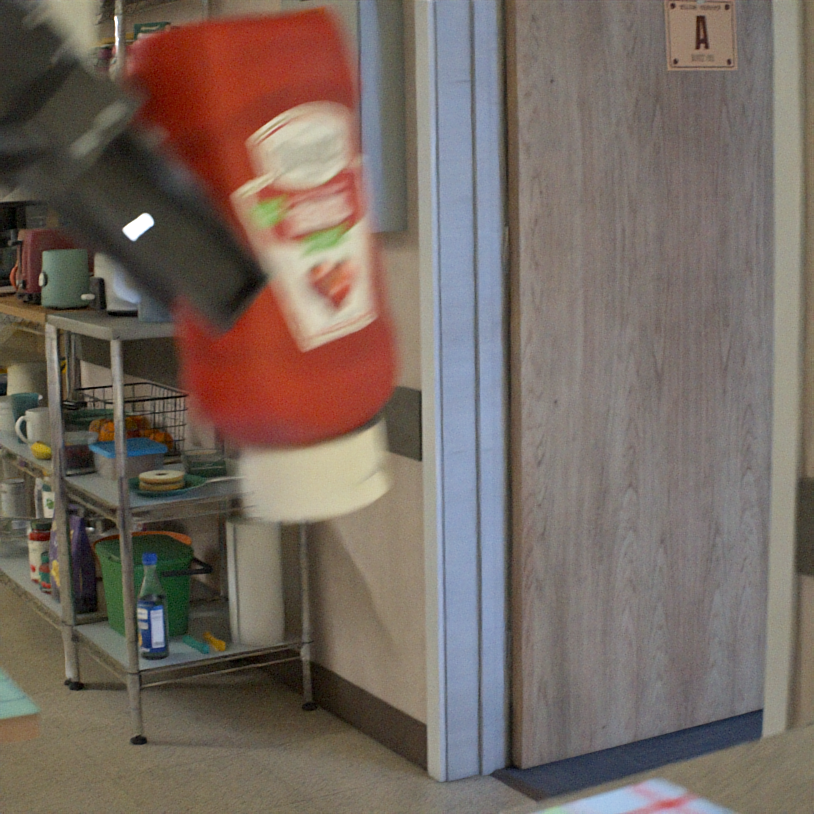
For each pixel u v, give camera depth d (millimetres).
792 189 2128
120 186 470
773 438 2213
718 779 757
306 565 3530
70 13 469
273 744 3367
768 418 3373
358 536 3372
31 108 423
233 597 3533
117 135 436
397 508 3212
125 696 3685
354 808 3016
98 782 3151
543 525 3120
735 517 3363
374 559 3319
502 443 3101
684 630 3336
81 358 4831
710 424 3295
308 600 3544
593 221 3084
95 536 4142
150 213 475
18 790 3103
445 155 2952
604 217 3096
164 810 3010
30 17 455
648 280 3168
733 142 3231
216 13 3761
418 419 3075
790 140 2120
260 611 3519
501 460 3105
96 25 4440
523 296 3028
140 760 3275
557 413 3101
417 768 3218
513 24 2952
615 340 3147
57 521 3699
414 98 3000
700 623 3355
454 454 3047
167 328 3287
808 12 2078
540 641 3155
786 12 2096
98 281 3468
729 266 3266
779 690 2245
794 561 2202
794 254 2139
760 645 3451
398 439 3150
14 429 4178
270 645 3540
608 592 3221
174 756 3299
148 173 473
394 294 3139
